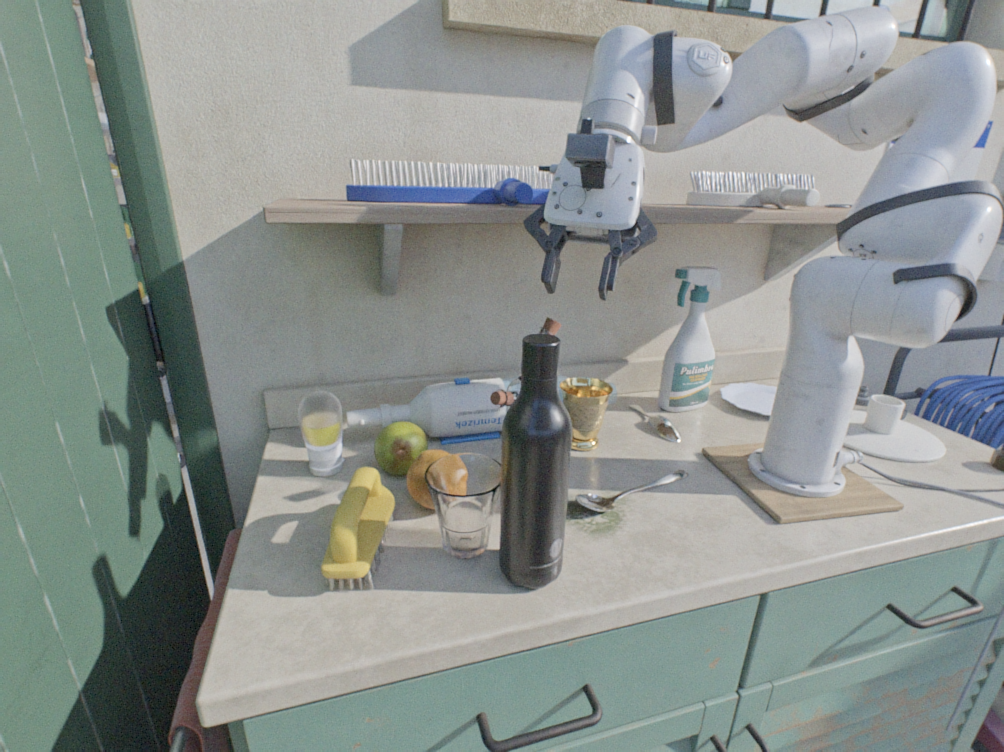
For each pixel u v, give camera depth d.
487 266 0.907
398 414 0.823
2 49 0.493
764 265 1.077
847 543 0.636
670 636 0.585
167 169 0.726
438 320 0.916
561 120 0.857
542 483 0.496
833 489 0.711
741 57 0.664
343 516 0.527
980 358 1.384
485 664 0.516
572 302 0.979
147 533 0.717
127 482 0.670
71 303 0.573
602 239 0.591
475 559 0.593
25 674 0.449
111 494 0.625
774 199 0.870
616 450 0.840
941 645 0.775
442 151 0.821
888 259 0.657
